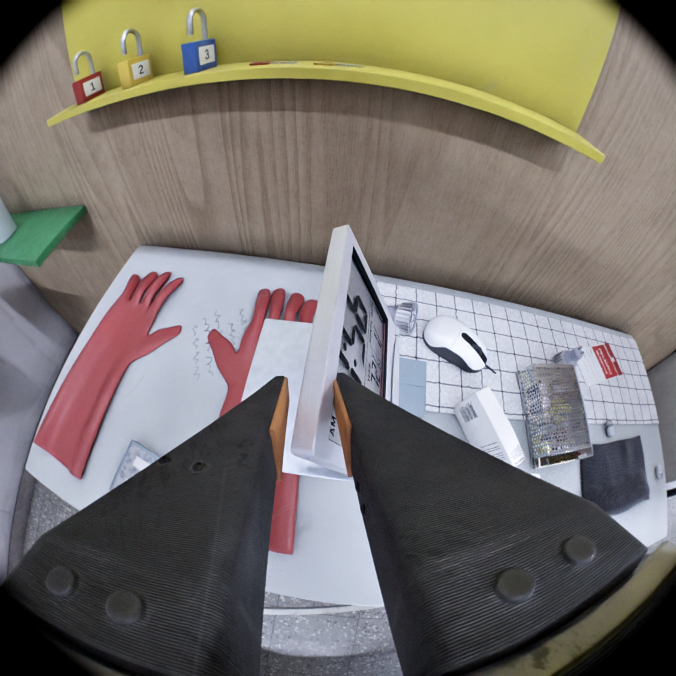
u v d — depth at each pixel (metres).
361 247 0.492
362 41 0.216
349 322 0.136
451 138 0.308
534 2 0.123
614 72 0.150
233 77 0.208
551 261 0.428
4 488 0.558
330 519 0.292
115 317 0.407
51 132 0.294
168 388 0.362
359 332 0.143
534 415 0.362
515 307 0.498
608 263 0.390
